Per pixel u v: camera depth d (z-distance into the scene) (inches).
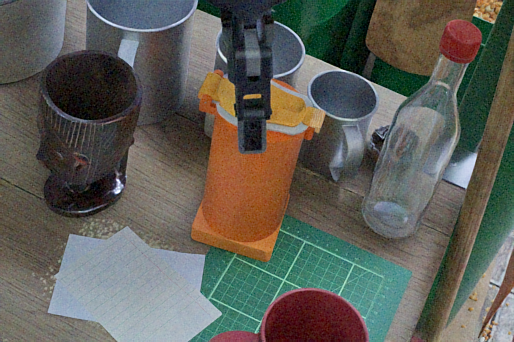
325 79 33.29
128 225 30.79
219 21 39.14
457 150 35.67
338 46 53.52
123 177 31.58
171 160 33.14
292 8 44.03
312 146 33.01
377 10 29.97
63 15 34.90
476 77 33.22
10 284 28.41
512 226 51.17
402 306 30.19
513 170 46.50
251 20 23.69
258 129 25.36
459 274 35.21
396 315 29.90
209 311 28.75
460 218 33.21
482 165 30.77
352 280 30.49
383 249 31.77
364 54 70.05
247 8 23.46
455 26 26.19
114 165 29.29
